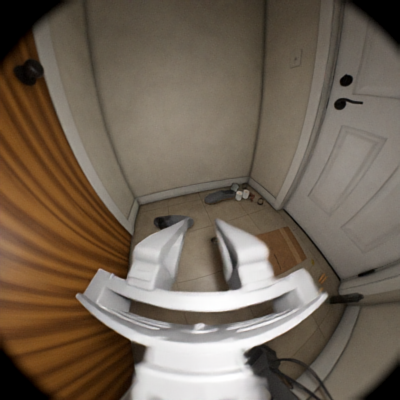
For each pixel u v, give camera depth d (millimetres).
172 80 297
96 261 217
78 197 197
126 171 601
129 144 488
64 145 108
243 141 741
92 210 269
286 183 594
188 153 696
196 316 268
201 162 781
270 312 242
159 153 621
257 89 411
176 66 233
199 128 586
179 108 448
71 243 135
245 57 214
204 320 254
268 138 624
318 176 389
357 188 162
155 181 757
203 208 793
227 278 74
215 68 280
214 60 235
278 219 678
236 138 708
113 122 340
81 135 176
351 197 201
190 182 879
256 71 295
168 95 364
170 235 75
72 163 159
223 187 1022
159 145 582
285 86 257
